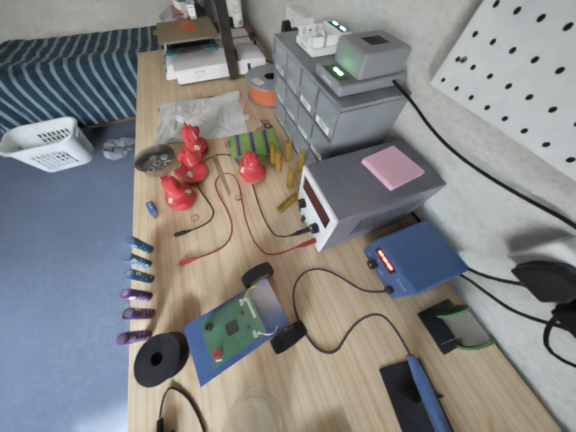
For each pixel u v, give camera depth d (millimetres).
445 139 329
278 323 309
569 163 192
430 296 375
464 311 303
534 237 261
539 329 287
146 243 400
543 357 293
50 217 1365
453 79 260
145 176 530
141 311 321
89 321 1036
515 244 283
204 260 410
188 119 657
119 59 1478
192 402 294
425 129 355
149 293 365
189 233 442
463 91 254
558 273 215
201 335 301
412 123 376
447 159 335
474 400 299
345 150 404
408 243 343
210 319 299
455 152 294
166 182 408
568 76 178
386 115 358
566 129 188
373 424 284
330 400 298
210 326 286
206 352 289
